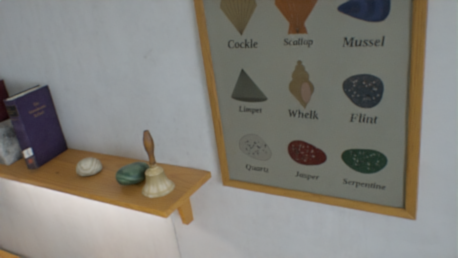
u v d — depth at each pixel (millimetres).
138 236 1388
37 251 1816
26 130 1216
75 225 1564
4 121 1335
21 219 1768
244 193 1074
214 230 1188
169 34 988
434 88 744
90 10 1083
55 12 1152
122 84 1135
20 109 1194
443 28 699
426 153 798
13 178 1236
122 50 1084
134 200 1010
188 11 936
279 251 1095
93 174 1159
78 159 1282
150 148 990
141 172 1067
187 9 935
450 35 698
